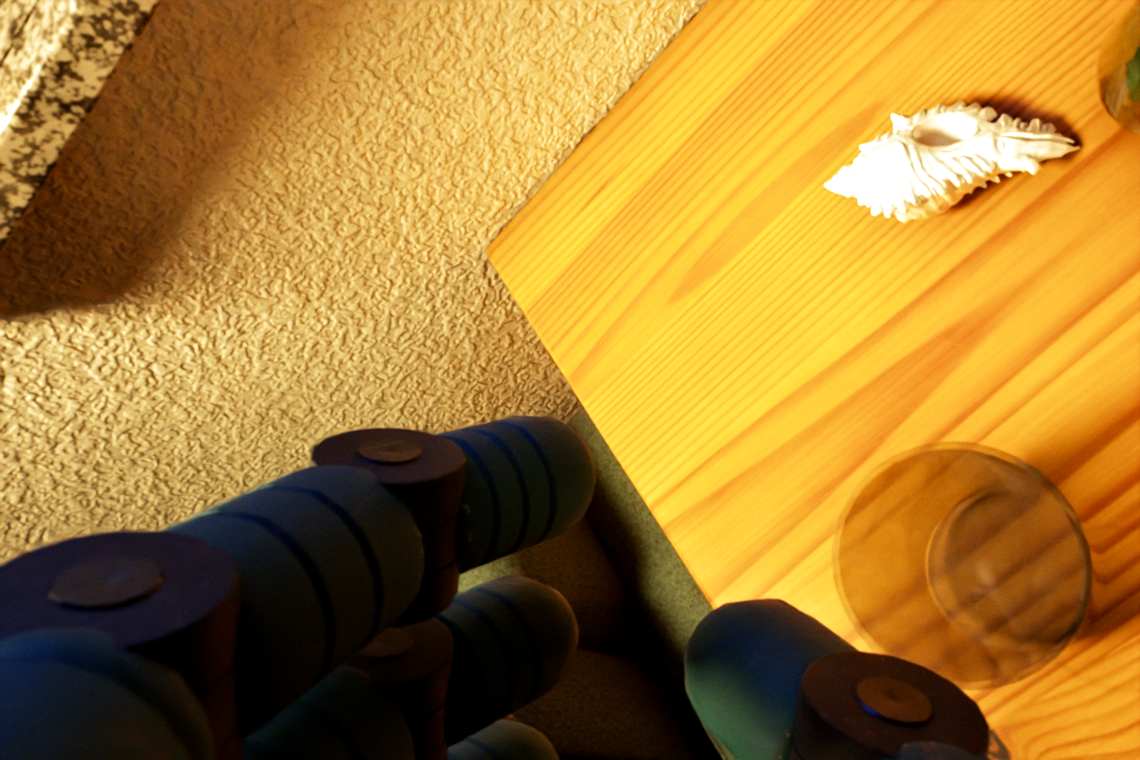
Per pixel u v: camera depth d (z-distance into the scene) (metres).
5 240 0.364
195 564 0.107
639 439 0.455
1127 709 0.316
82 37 0.319
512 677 0.172
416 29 0.416
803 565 0.393
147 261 0.441
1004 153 0.353
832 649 0.169
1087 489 0.336
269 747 0.131
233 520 0.120
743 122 0.455
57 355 0.457
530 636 0.177
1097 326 0.344
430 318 0.574
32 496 0.524
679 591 0.581
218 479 0.593
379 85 0.429
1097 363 0.342
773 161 0.440
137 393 0.503
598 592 0.586
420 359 0.600
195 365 0.508
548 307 0.507
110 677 0.088
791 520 0.400
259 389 0.547
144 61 0.368
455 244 0.534
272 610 0.111
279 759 0.131
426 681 0.153
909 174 0.359
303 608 0.115
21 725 0.077
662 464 0.444
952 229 0.383
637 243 0.479
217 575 0.106
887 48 0.416
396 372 0.598
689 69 0.481
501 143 0.492
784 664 0.166
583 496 0.172
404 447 0.152
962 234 0.380
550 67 0.469
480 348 0.622
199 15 0.365
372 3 0.396
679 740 0.571
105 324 0.457
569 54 0.469
